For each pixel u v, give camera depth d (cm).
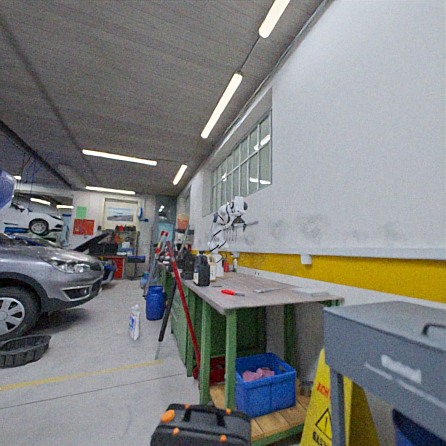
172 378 195.2
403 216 120.5
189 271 223.7
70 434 134.5
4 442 128.0
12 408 154.8
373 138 139.6
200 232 524.5
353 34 159.0
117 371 204.1
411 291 114.6
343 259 153.9
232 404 115.1
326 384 118.1
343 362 84.0
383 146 133.3
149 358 229.5
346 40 164.5
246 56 247.5
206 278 180.2
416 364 62.6
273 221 238.5
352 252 143.4
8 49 246.0
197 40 230.0
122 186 787.4
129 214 882.1
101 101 330.1
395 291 121.6
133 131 413.0
